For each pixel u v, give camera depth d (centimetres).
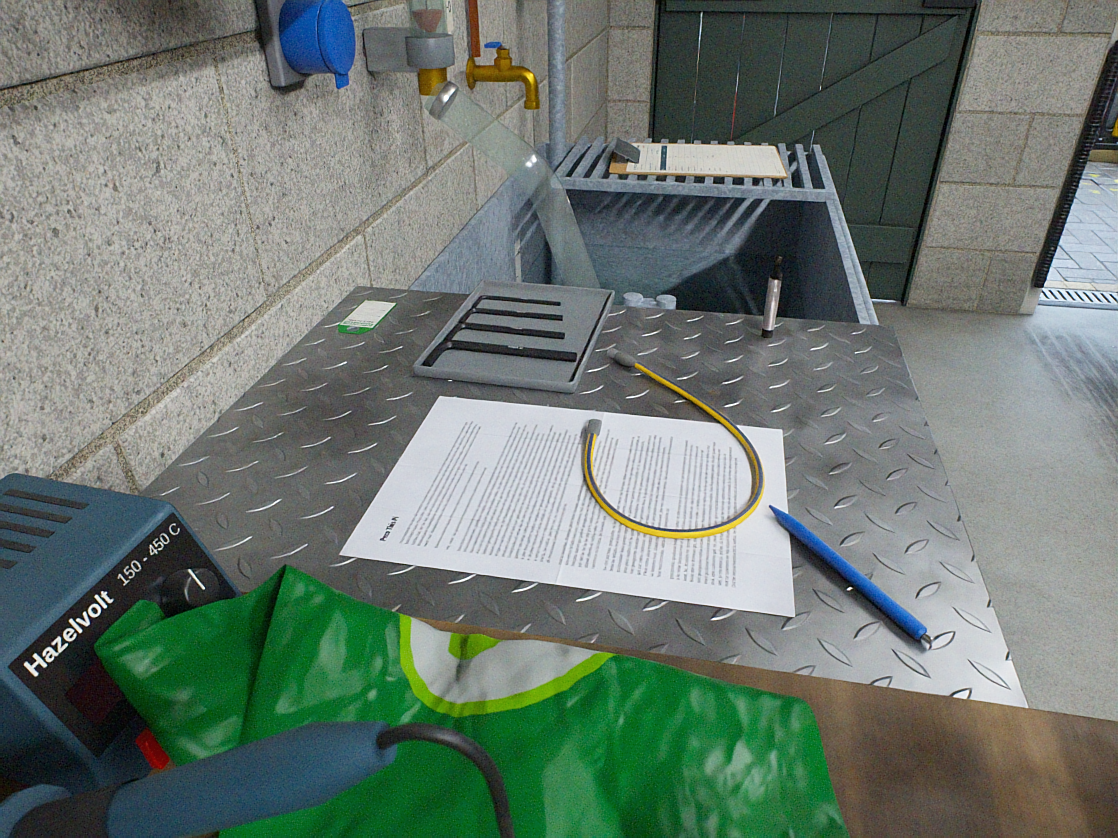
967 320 276.6
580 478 59.8
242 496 58.4
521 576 51.0
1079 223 362.1
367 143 92.3
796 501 57.4
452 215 124.6
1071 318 277.3
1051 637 155.7
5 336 47.1
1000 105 246.8
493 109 140.5
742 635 46.8
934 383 239.9
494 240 137.6
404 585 50.5
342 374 73.9
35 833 20.8
